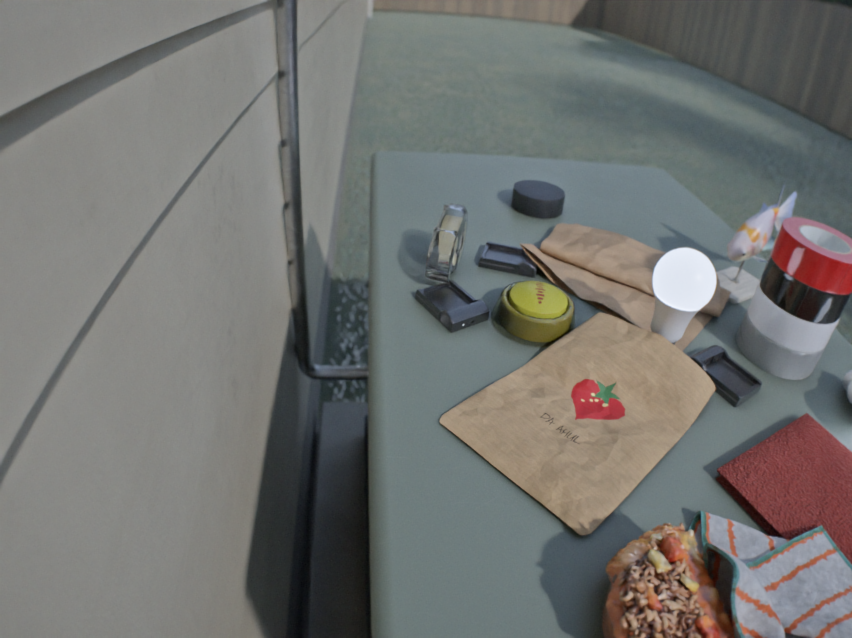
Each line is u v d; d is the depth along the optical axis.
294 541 1.015
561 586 0.321
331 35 1.818
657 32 11.177
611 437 0.419
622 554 0.300
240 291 0.630
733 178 3.797
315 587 1.042
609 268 0.637
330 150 2.051
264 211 0.777
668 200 0.892
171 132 0.380
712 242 0.765
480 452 0.410
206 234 0.488
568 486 0.376
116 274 0.291
